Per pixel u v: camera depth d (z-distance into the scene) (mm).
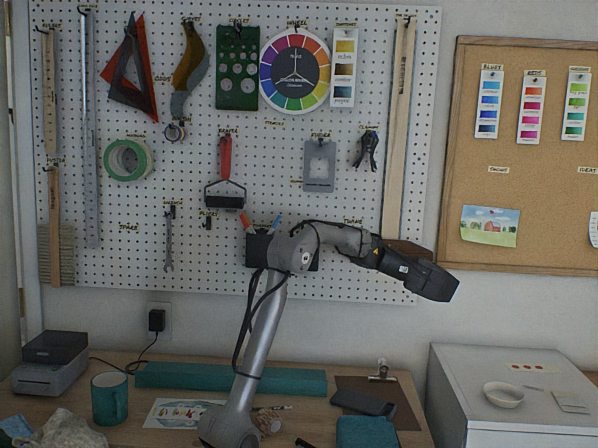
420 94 1318
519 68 1299
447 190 1356
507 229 1370
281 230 1395
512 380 1239
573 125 1308
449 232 1381
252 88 1334
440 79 1328
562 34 1292
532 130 1316
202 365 1400
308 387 1292
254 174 1397
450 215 1373
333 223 1137
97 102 1363
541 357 1376
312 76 1307
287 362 1475
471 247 1385
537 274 1382
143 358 1463
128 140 1292
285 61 1305
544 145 1328
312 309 1455
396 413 1229
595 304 1407
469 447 1066
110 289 1478
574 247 1369
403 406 1262
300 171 1364
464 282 1417
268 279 985
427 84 1308
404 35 1278
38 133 1386
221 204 1348
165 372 1291
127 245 1427
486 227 1371
